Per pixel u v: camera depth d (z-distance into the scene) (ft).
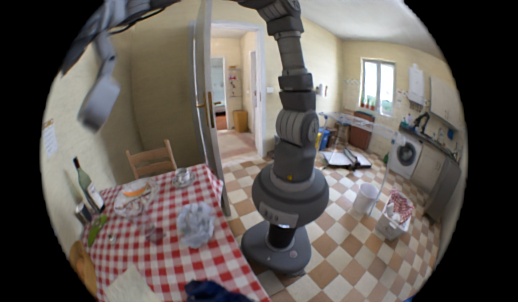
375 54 4.894
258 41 4.878
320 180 1.491
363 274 1.625
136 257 0.648
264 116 6.623
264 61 5.349
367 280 1.393
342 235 2.994
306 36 5.539
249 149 8.618
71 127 0.553
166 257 0.769
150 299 0.333
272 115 6.855
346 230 3.111
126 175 2.652
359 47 5.774
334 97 8.704
